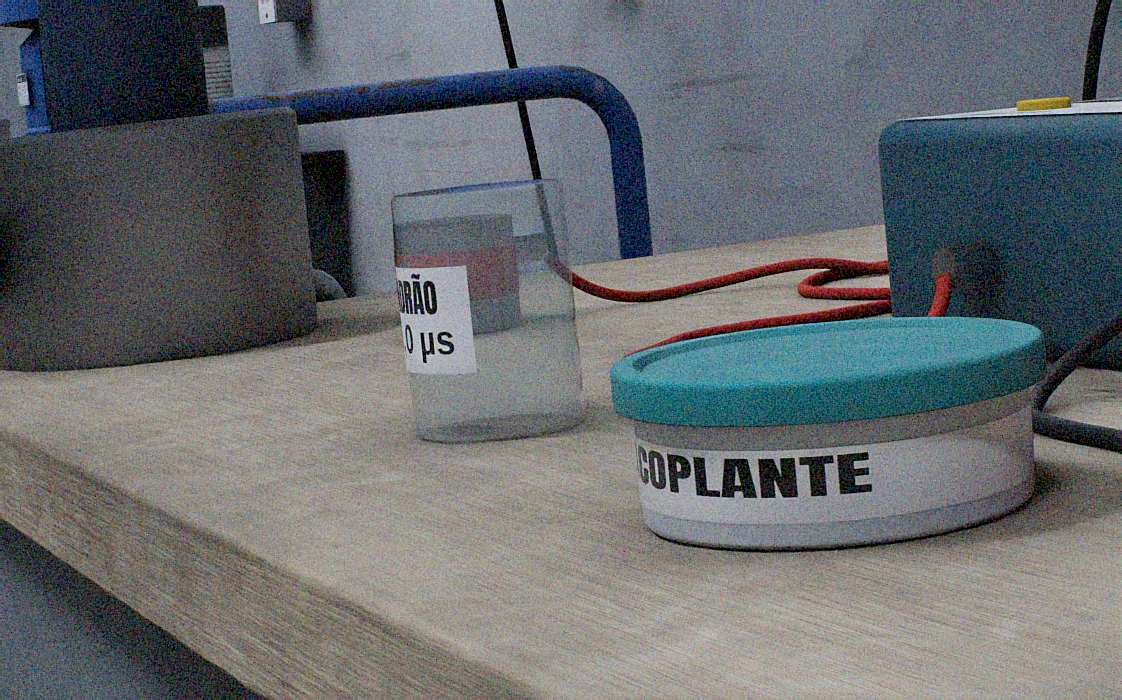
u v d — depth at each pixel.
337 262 2.525
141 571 0.604
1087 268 0.631
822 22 1.546
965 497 0.442
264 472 0.603
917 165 0.701
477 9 2.075
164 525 0.572
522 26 1.991
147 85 0.936
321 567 0.471
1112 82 1.272
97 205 0.900
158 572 0.586
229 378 0.830
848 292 0.883
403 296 0.626
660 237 1.812
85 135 0.897
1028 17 1.334
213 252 0.916
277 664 0.498
